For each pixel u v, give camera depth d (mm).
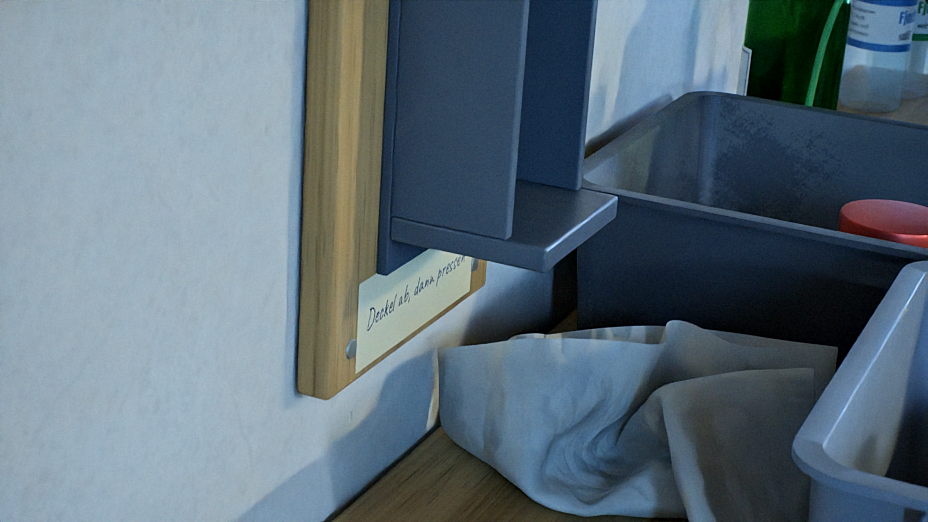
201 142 638
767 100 1172
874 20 1624
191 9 614
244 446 720
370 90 719
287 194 710
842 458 657
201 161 641
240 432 714
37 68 537
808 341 924
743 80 1207
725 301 938
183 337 655
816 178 1161
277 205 704
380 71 725
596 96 1066
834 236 887
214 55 634
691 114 1158
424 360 888
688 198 1180
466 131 719
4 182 534
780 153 1168
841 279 902
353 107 708
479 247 733
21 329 557
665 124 1104
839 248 896
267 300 713
